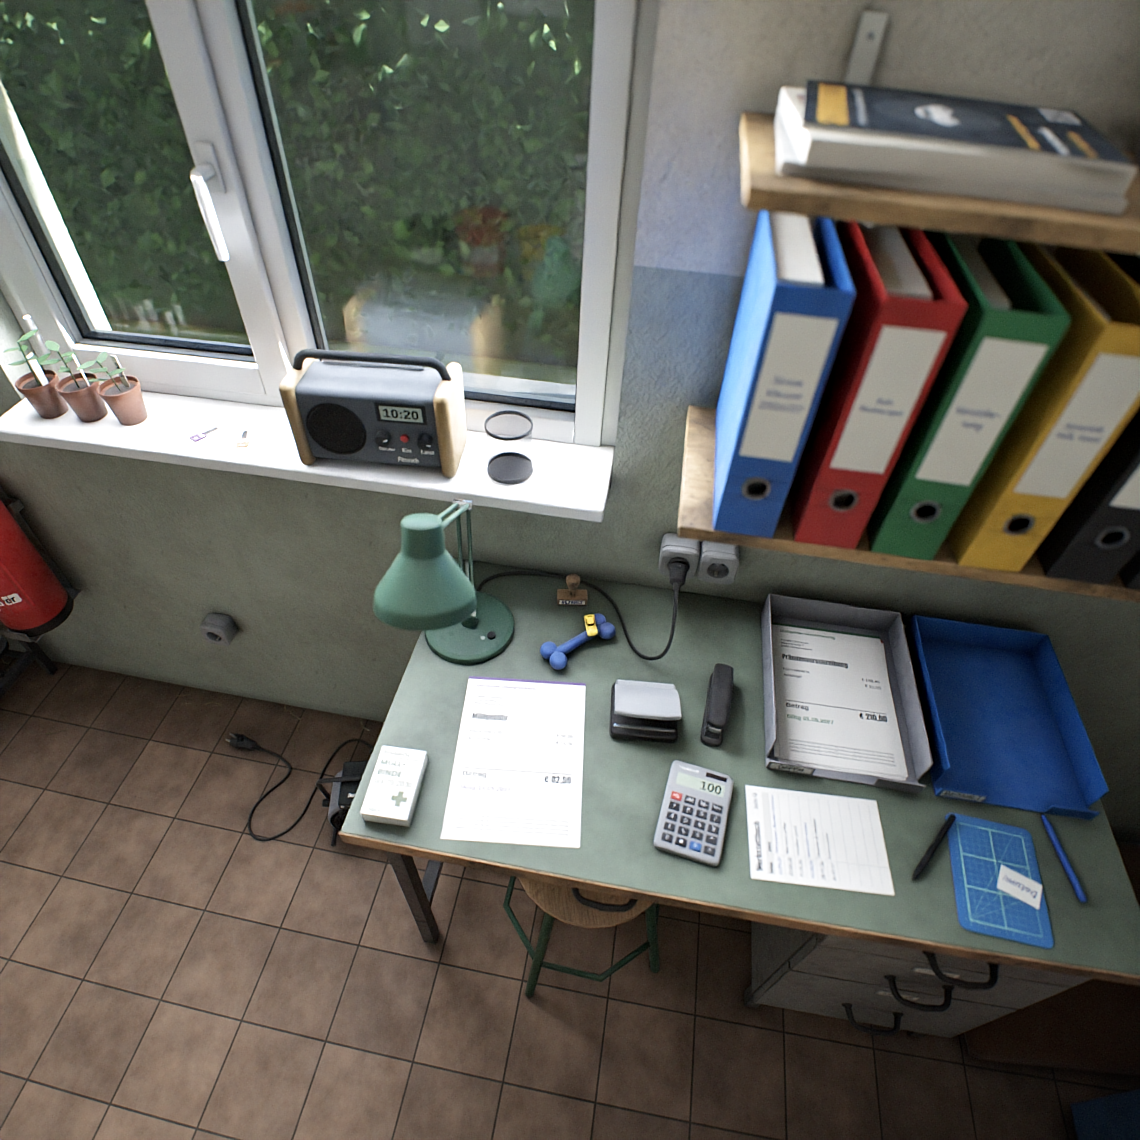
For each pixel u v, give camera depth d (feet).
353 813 3.426
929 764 3.498
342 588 5.195
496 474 3.852
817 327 2.151
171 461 4.054
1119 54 2.250
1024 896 3.203
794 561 4.193
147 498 4.855
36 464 4.804
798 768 3.600
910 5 2.270
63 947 5.129
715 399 3.499
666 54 2.501
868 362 2.202
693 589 4.526
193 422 4.219
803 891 3.217
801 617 4.366
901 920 3.132
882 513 2.698
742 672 4.097
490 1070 4.697
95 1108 4.446
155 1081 4.571
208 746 6.370
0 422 4.179
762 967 4.568
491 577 4.554
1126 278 2.244
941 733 3.607
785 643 4.230
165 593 5.692
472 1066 4.710
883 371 2.213
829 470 2.523
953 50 2.335
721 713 3.671
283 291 3.753
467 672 4.044
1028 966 3.067
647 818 3.452
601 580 4.591
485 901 5.490
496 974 5.123
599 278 3.399
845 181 1.961
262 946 5.200
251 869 5.602
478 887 5.565
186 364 4.140
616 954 5.242
